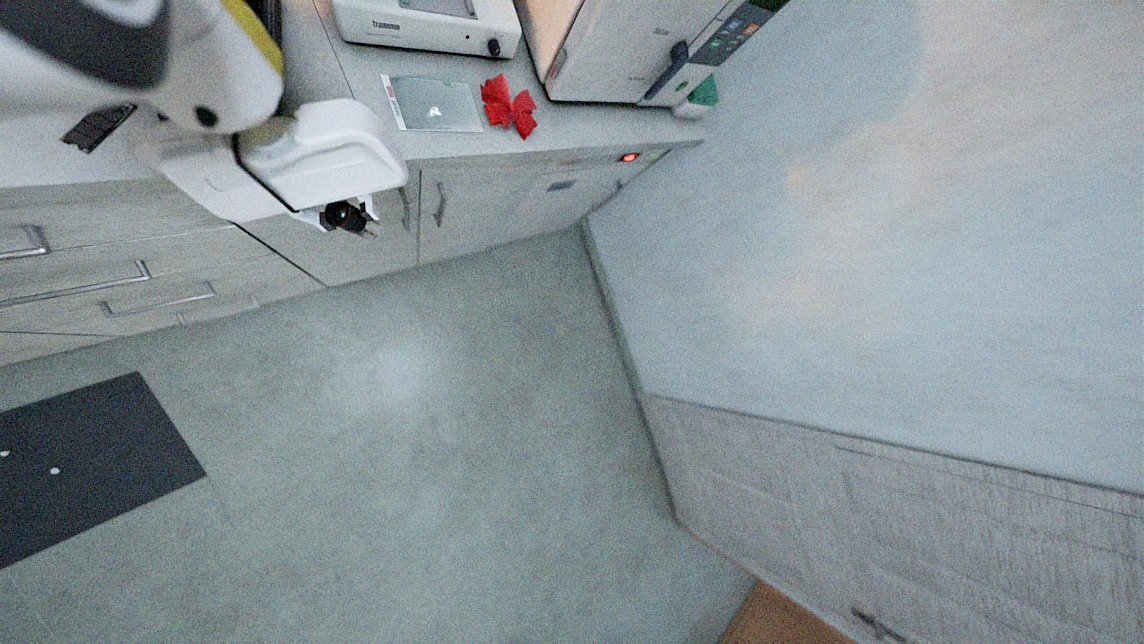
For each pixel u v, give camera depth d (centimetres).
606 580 169.6
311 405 108.1
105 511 84.2
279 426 103.6
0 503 76.2
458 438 133.0
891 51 62.0
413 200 64.0
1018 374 63.6
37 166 30.3
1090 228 51.7
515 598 142.6
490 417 140.7
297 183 29.1
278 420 103.5
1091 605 67.2
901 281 73.0
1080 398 58.5
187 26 17.7
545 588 150.6
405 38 45.6
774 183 87.1
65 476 81.2
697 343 132.4
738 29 57.0
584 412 167.4
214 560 94.4
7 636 76.0
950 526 82.8
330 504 109.5
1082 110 48.7
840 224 78.4
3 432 76.9
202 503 93.7
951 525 82.6
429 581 124.6
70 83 12.4
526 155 59.8
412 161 48.5
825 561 119.2
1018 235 57.6
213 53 19.0
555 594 153.2
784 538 132.6
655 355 158.8
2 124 29.4
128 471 86.5
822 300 87.9
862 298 80.2
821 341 92.0
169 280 60.5
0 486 76.2
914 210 67.2
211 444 95.3
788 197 85.6
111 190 33.9
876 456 91.1
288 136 26.6
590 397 170.0
